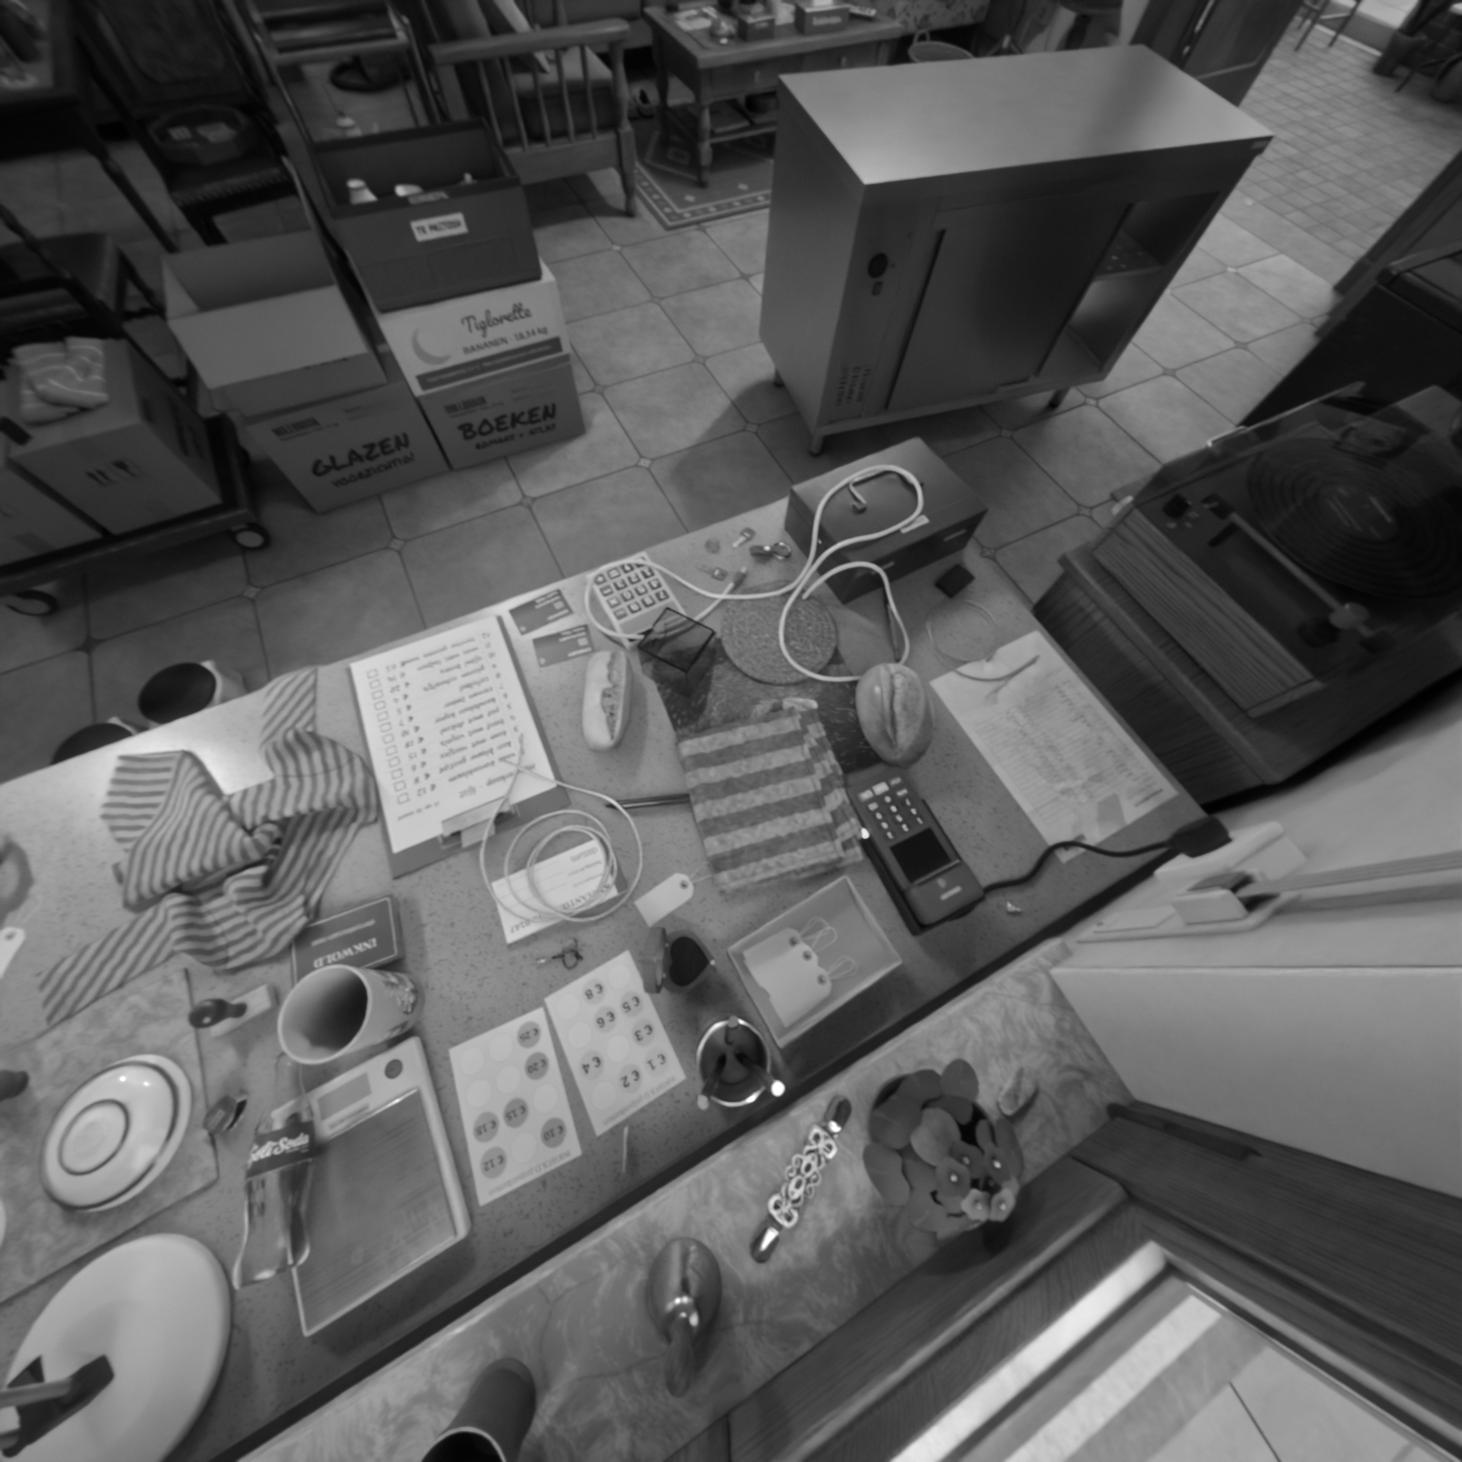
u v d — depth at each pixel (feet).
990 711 2.611
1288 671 2.295
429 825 2.286
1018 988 1.896
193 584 5.675
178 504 5.248
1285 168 10.371
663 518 6.266
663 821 2.341
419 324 5.085
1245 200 9.779
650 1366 1.481
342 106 10.070
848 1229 1.613
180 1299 1.628
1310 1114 1.216
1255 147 4.824
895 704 2.328
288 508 6.133
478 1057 1.963
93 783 2.323
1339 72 12.399
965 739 2.549
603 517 6.241
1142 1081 1.698
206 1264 1.681
